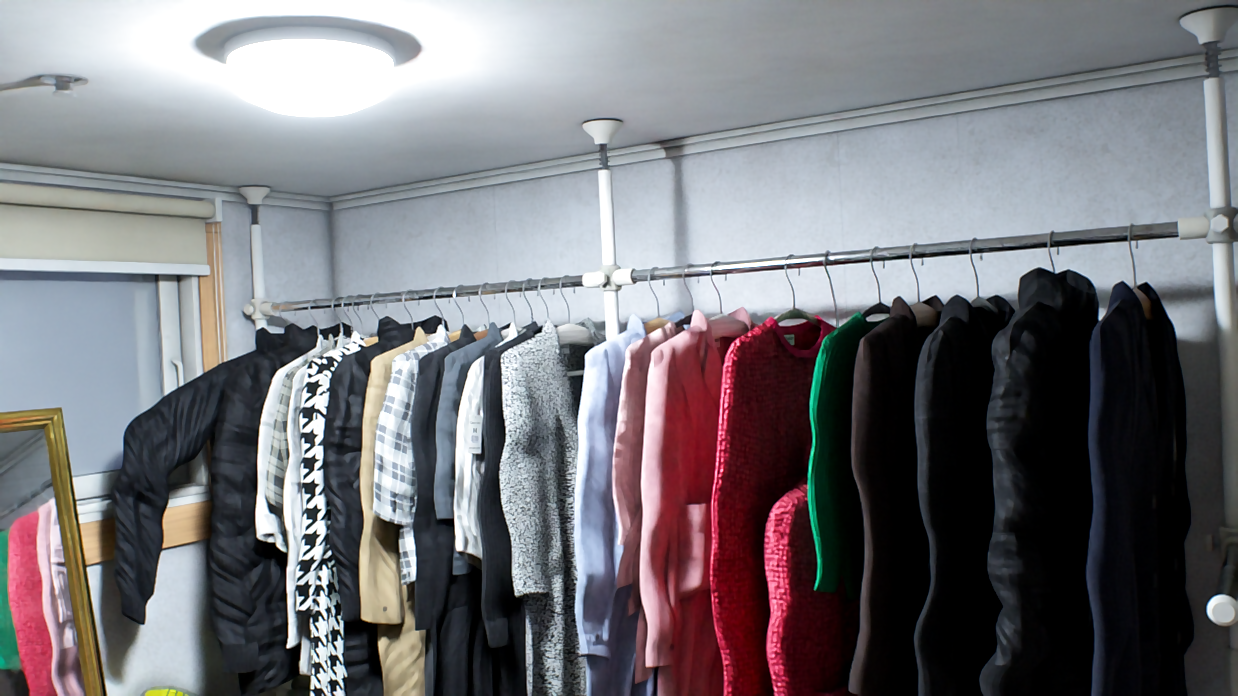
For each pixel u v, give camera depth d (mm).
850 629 1857
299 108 1521
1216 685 1839
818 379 1651
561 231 2572
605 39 1543
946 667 1557
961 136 2048
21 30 1349
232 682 2668
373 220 2915
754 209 2292
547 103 1941
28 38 1384
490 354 2056
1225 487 1554
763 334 1814
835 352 1673
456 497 2027
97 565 2377
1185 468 1856
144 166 2348
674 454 1839
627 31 1508
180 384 2597
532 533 2043
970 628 1658
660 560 1812
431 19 1405
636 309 2463
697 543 1837
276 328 2833
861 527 1756
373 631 2255
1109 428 1428
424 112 1962
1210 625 1842
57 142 2043
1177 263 1852
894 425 1656
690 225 2378
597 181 2510
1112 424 1432
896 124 2117
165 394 2598
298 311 2899
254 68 1411
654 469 1806
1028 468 1466
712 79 1821
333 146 2240
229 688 2660
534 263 2619
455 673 2156
